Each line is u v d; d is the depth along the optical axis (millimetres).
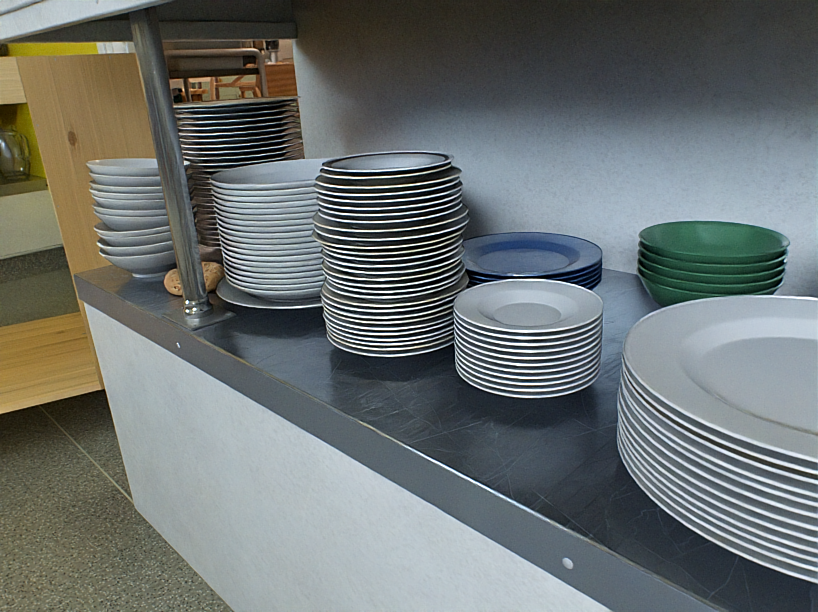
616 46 868
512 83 1001
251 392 732
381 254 645
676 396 407
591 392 616
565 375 588
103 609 1037
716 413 388
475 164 1100
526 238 965
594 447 529
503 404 603
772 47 740
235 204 807
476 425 571
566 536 440
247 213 806
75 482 1374
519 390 576
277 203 790
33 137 2899
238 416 788
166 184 797
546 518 451
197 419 891
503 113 1029
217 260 1135
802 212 766
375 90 1222
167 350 885
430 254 656
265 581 882
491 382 595
